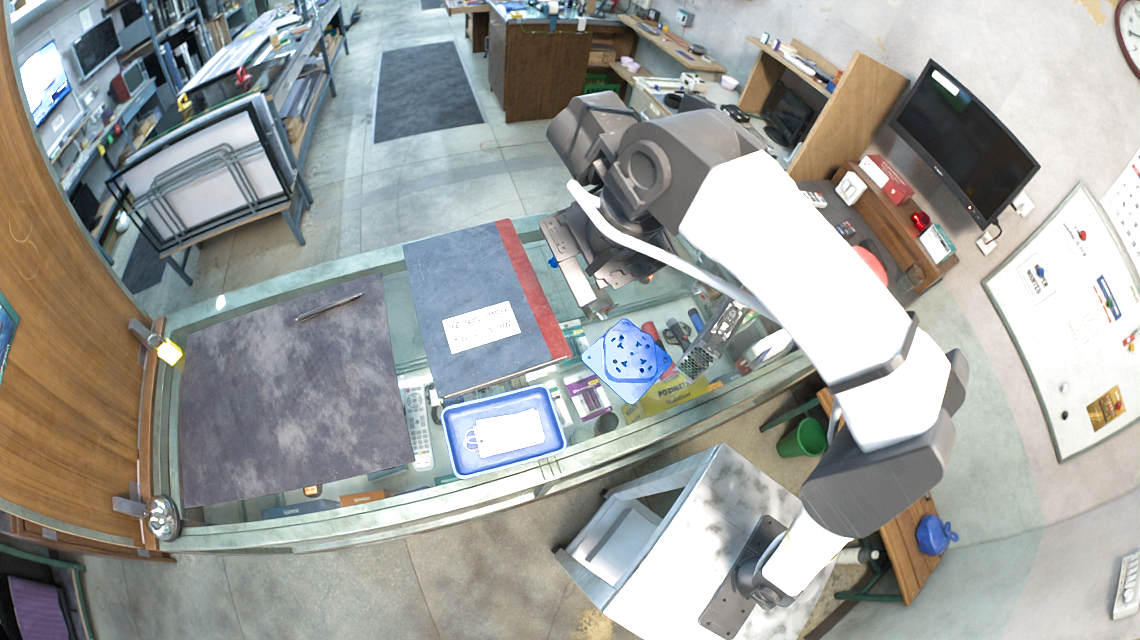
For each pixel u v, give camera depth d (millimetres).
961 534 817
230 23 2938
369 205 1893
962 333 872
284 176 1393
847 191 958
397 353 1478
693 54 1658
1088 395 358
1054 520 399
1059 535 333
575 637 1000
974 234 765
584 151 271
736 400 594
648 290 1841
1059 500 403
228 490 363
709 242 208
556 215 388
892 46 803
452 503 451
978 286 786
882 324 152
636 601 405
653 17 1875
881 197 891
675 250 397
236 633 671
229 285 1480
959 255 840
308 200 1818
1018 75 412
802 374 895
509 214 1981
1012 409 669
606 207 268
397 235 1805
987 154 546
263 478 392
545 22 1874
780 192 182
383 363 527
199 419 402
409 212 1899
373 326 555
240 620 714
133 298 387
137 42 1100
